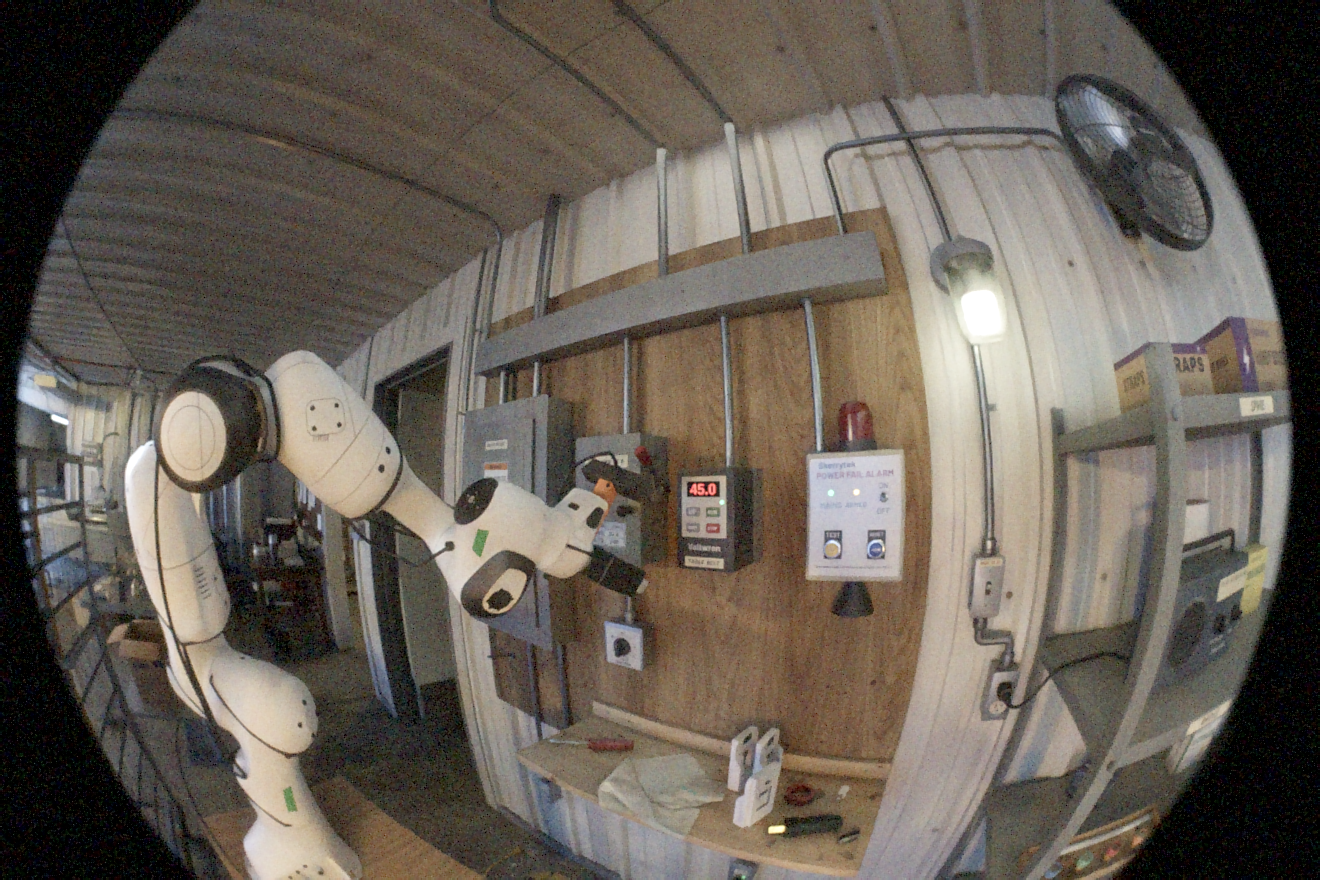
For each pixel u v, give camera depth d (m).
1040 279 0.501
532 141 0.906
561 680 0.991
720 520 0.666
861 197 0.718
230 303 1.324
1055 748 0.350
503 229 1.325
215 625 0.205
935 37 0.401
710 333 0.860
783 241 0.779
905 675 0.573
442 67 0.570
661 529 0.856
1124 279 0.366
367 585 2.033
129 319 0.869
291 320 1.752
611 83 0.719
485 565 0.460
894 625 0.603
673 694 0.829
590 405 1.027
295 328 1.873
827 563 0.625
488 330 1.222
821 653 0.670
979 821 0.379
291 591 2.709
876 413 0.664
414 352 1.712
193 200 0.545
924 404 0.615
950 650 0.559
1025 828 0.231
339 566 2.743
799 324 0.754
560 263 1.204
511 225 1.323
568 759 0.704
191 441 0.160
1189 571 0.148
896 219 0.676
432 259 1.474
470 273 1.527
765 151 0.830
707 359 0.860
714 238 0.911
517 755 0.701
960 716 0.513
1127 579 0.349
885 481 0.586
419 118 0.717
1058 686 0.308
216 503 3.093
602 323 0.928
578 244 1.173
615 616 0.934
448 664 2.145
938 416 0.630
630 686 0.894
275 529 2.953
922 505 0.605
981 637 0.497
